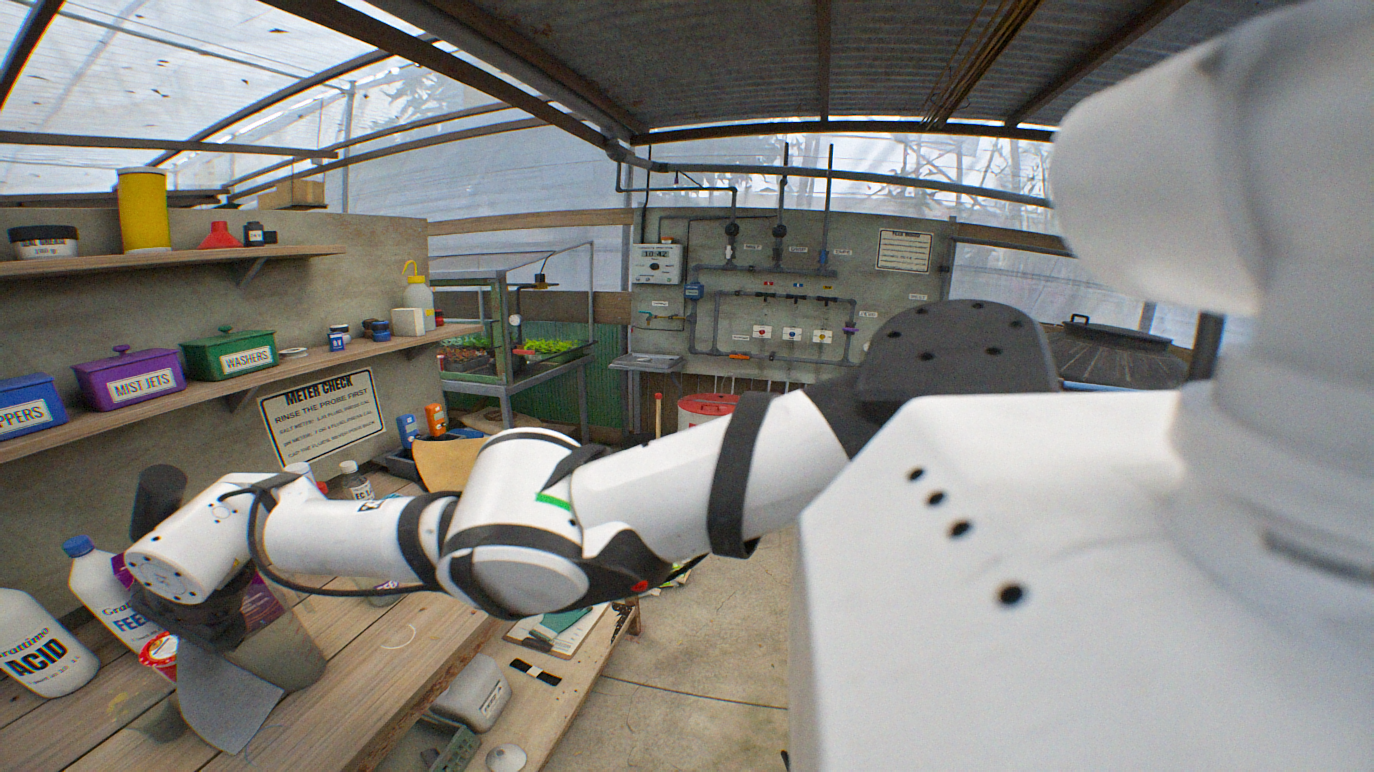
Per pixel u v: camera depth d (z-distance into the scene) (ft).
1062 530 0.222
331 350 2.378
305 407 2.539
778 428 0.774
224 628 0.841
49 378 0.872
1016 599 0.198
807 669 0.311
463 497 0.775
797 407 0.796
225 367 1.656
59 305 1.019
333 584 1.881
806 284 7.497
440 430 3.458
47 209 0.868
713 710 3.559
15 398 0.761
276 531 0.707
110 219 1.136
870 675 0.227
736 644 4.505
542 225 8.198
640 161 6.808
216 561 0.653
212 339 1.665
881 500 0.384
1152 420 0.367
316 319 2.528
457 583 0.609
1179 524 0.188
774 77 4.913
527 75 4.066
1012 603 0.199
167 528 0.604
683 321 8.167
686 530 0.754
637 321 8.387
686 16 3.300
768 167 6.765
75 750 0.569
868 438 0.734
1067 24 2.655
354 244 2.680
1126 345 4.465
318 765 0.894
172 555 0.562
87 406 1.144
